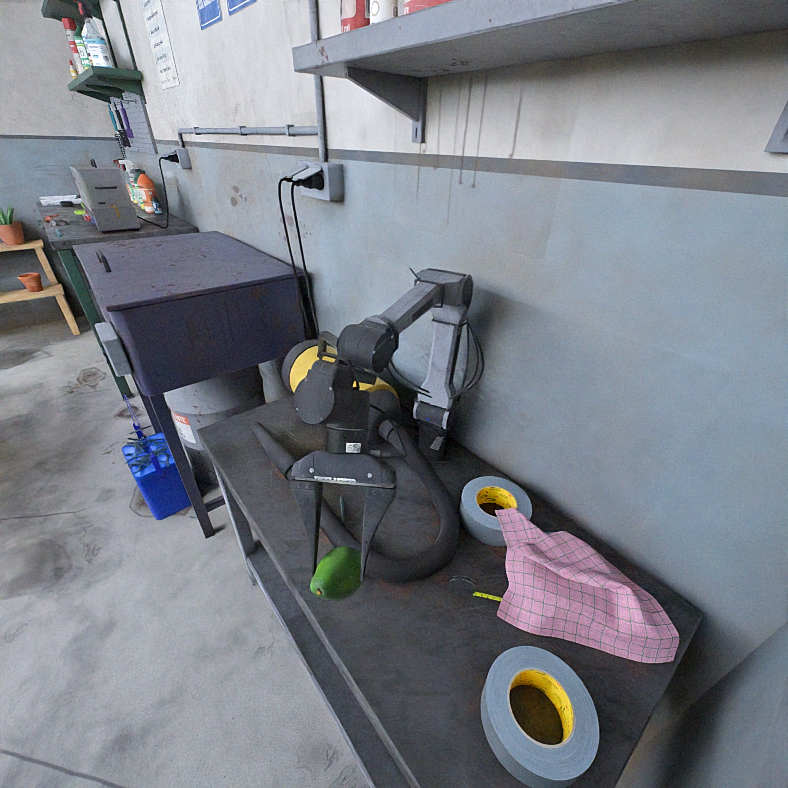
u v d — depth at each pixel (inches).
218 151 60.65
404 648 22.48
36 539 57.23
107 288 41.42
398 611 24.25
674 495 23.95
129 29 73.81
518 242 26.30
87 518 60.56
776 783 13.44
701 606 25.03
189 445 62.95
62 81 102.91
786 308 17.30
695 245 19.03
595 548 28.39
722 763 18.01
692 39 16.04
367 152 34.74
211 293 42.76
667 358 21.67
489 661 22.02
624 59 18.72
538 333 27.49
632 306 22.16
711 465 21.79
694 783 19.40
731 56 16.03
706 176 17.87
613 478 26.80
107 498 63.98
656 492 24.77
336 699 36.52
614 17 13.61
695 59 16.86
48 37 98.24
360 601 24.72
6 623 47.36
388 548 27.99
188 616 48.55
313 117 39.09
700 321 19.91
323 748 38.31
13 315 116.96
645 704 20.48
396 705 20.20
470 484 30.86
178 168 79.61
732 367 19.53
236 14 43.58
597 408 25.95
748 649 23.65
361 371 19.43
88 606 49.29
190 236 63.95
